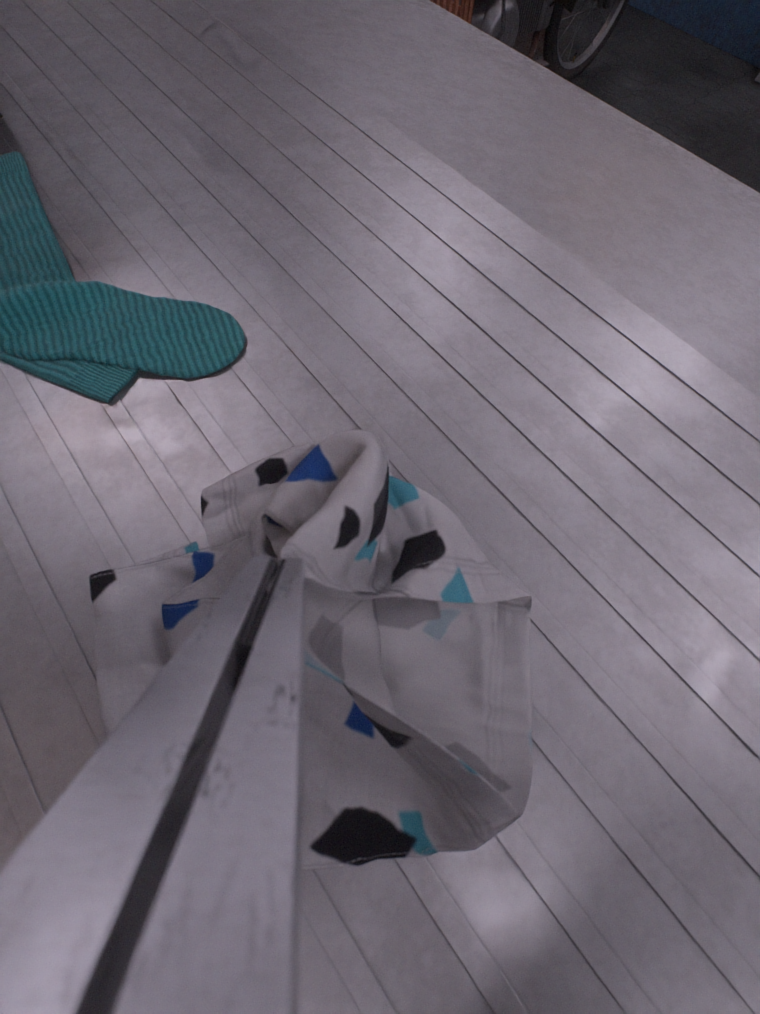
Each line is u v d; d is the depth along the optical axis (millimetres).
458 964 183
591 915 191
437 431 290
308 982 179
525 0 1542
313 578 134
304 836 196
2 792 202
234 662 99
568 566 255
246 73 465
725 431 298
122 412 287
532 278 353
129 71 462
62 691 220
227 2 534
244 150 411
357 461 201
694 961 186
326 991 178
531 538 262
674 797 210
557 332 328
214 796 70
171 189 384
